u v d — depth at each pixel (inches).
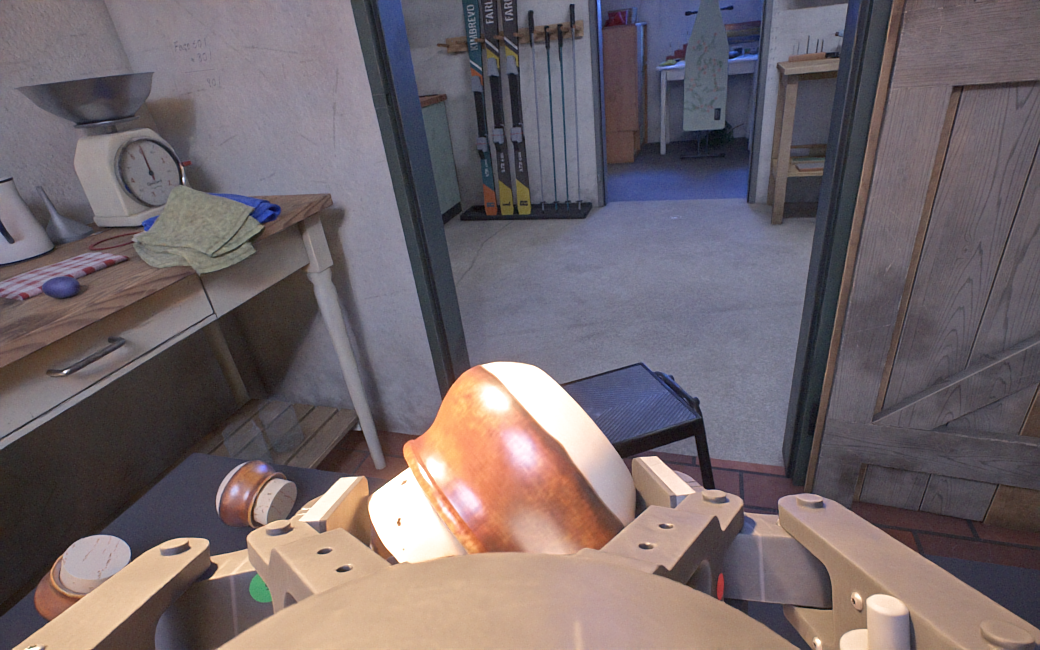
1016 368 41.79
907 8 34.11
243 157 58.58
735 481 58.53
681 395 47.02
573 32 133.36
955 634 2.67
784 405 68.71
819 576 4.25
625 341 87.16
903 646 2.89
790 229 122.21
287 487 23.02
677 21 205.19
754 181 138.96
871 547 3.63
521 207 154.92
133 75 45.46
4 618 20.70
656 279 106.78
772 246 114.74
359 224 58.23
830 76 121.88
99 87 43.78
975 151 37.14
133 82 45.73
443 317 62.02
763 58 125.53
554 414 5.50
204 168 60.95
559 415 5.52
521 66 142.95
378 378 68.96
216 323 64.17
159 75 56.73
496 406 5.52
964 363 43.98
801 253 109.80
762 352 79.86
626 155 199.38
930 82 35.39
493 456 5.32
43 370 31.94
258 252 46.88
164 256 38.66
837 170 42.58
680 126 222.65
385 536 5.49
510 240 137.83
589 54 136.60
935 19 33.83
